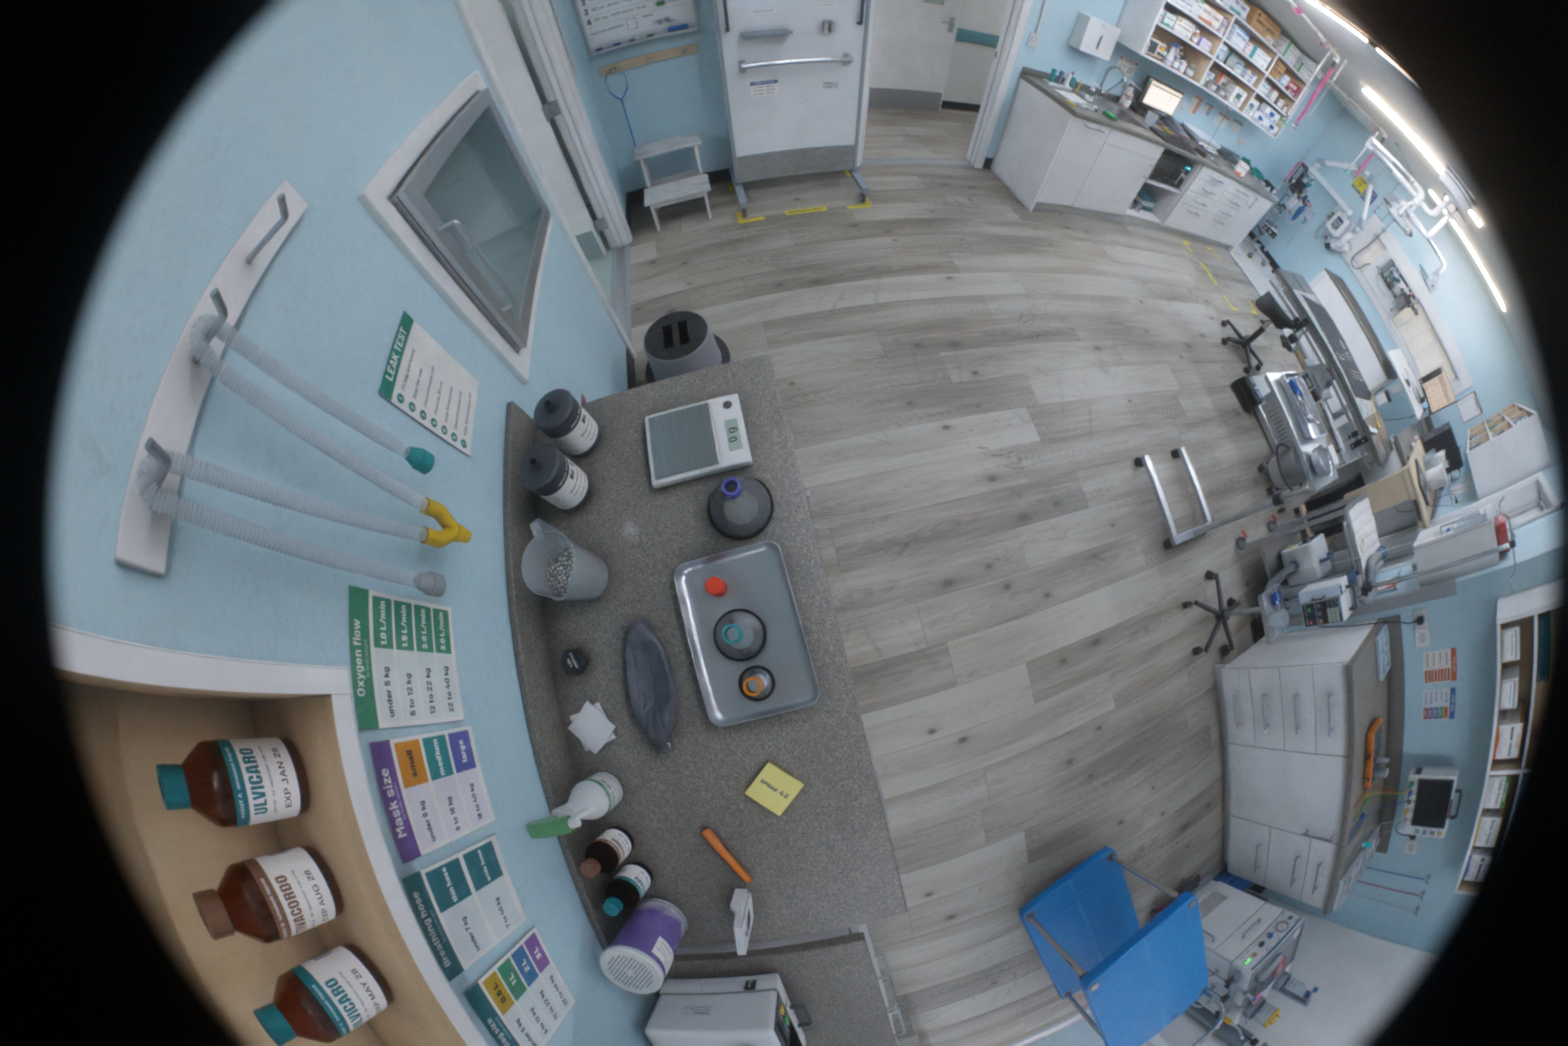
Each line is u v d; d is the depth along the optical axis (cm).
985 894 137.6
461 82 41.4
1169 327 208.9
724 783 70.7
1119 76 137.1
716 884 65.5
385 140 28.4
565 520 82.4
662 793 70.0
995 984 123.0
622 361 177.4
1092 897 117.9
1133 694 157.0
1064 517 176.7
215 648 12.9
